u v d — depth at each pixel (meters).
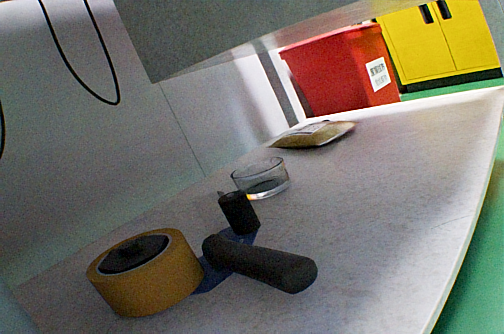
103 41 0.684
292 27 0.428
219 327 0.258
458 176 0.362
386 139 0.581
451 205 0.312
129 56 0.778
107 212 0.711
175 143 0.846
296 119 0.998
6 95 0.584
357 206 0.385
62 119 0.662
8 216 0.570
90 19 0.712
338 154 0.593
